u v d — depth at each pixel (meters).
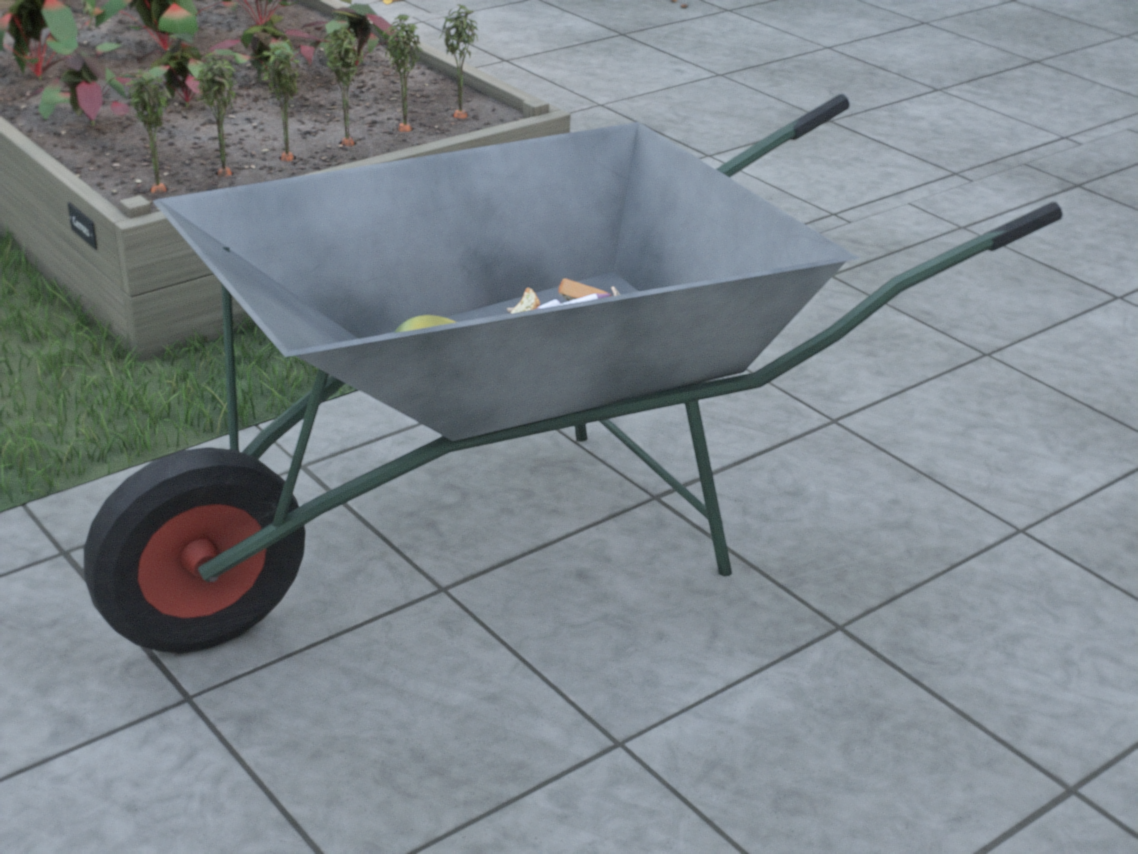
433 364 2.212
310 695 2.434
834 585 2.702
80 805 2.229
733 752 2.353
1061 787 2.310
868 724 2.412
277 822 2.212
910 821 2.244
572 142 2.805
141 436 2.991
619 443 3.064
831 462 3.029
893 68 4.941
